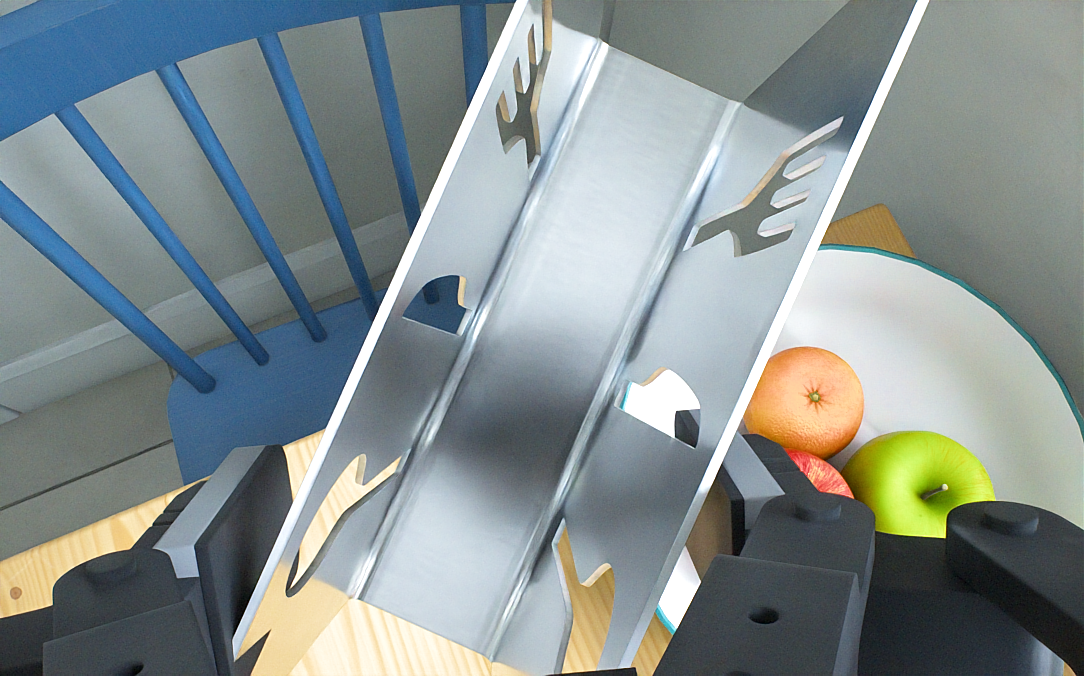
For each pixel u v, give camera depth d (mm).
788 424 460
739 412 111
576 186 220
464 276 166
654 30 882
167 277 1098
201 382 783
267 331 819
